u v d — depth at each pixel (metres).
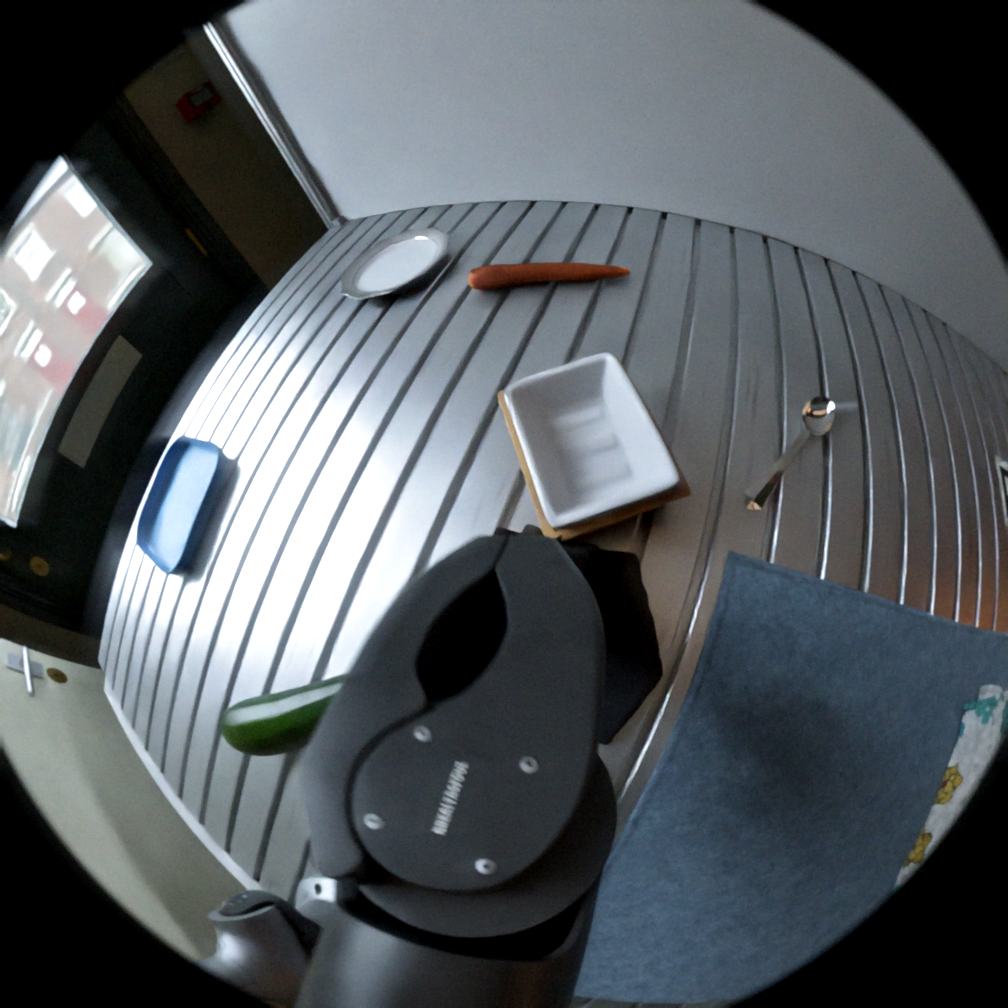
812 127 0.174
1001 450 0.167
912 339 0.256
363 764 0.068
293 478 0.366
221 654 0.310
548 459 0.271
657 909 0.148
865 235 0.253
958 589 0.162
